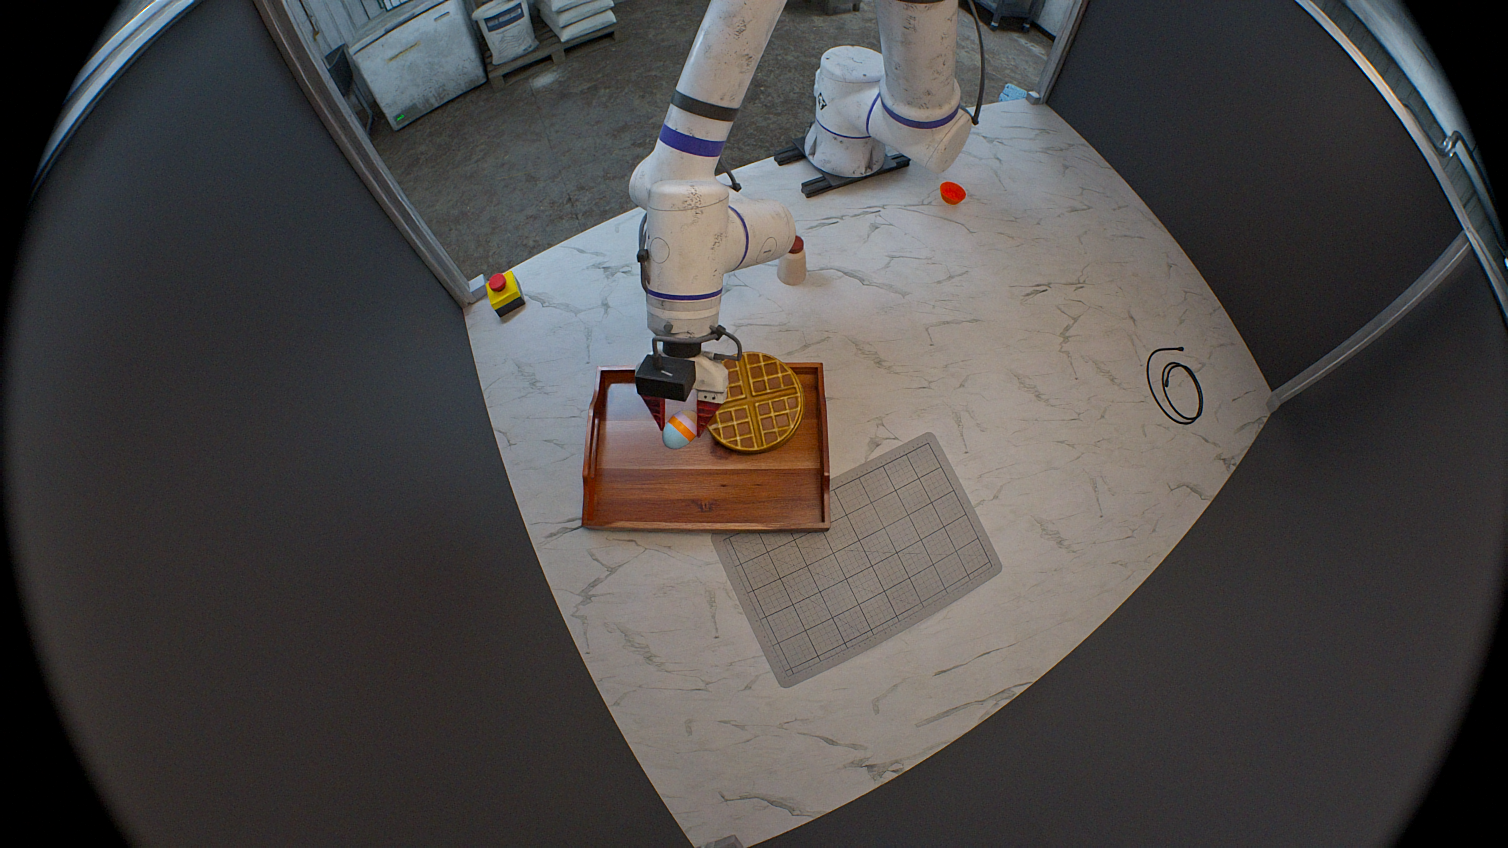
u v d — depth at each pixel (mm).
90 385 78
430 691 367
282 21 284
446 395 776
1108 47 985
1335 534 344
